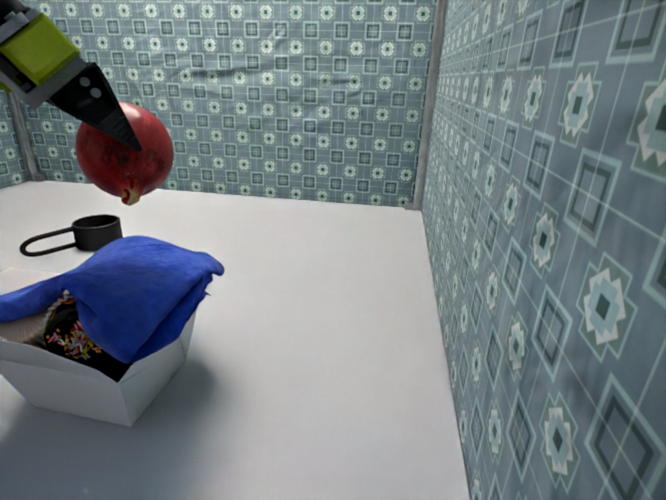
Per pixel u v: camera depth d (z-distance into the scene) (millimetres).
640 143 133
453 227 481
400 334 487
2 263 630
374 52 854
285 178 990
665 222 118
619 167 144
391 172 943
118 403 327
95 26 925
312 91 903
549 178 206
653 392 116
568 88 193
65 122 1027
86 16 920
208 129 974
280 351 450
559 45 208
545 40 229
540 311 202
